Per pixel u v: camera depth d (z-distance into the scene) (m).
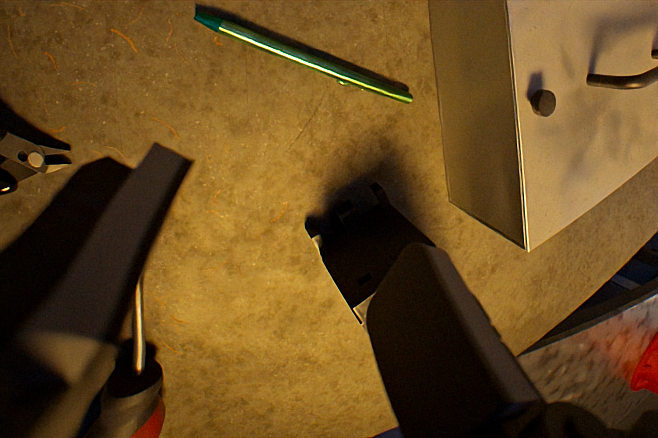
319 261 0.191
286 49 0.185
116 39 0.147
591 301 1.497
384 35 0.226
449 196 0.241
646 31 0.263
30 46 0.123
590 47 0.219
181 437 0.126
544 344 0.414
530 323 0.282
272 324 0.170
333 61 0.207
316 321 0.184
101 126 0.139
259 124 0.181
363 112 0.214
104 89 0.142
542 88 0.192
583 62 0.214
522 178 0.181
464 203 0.226
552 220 0.191
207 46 0.170
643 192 0.399
